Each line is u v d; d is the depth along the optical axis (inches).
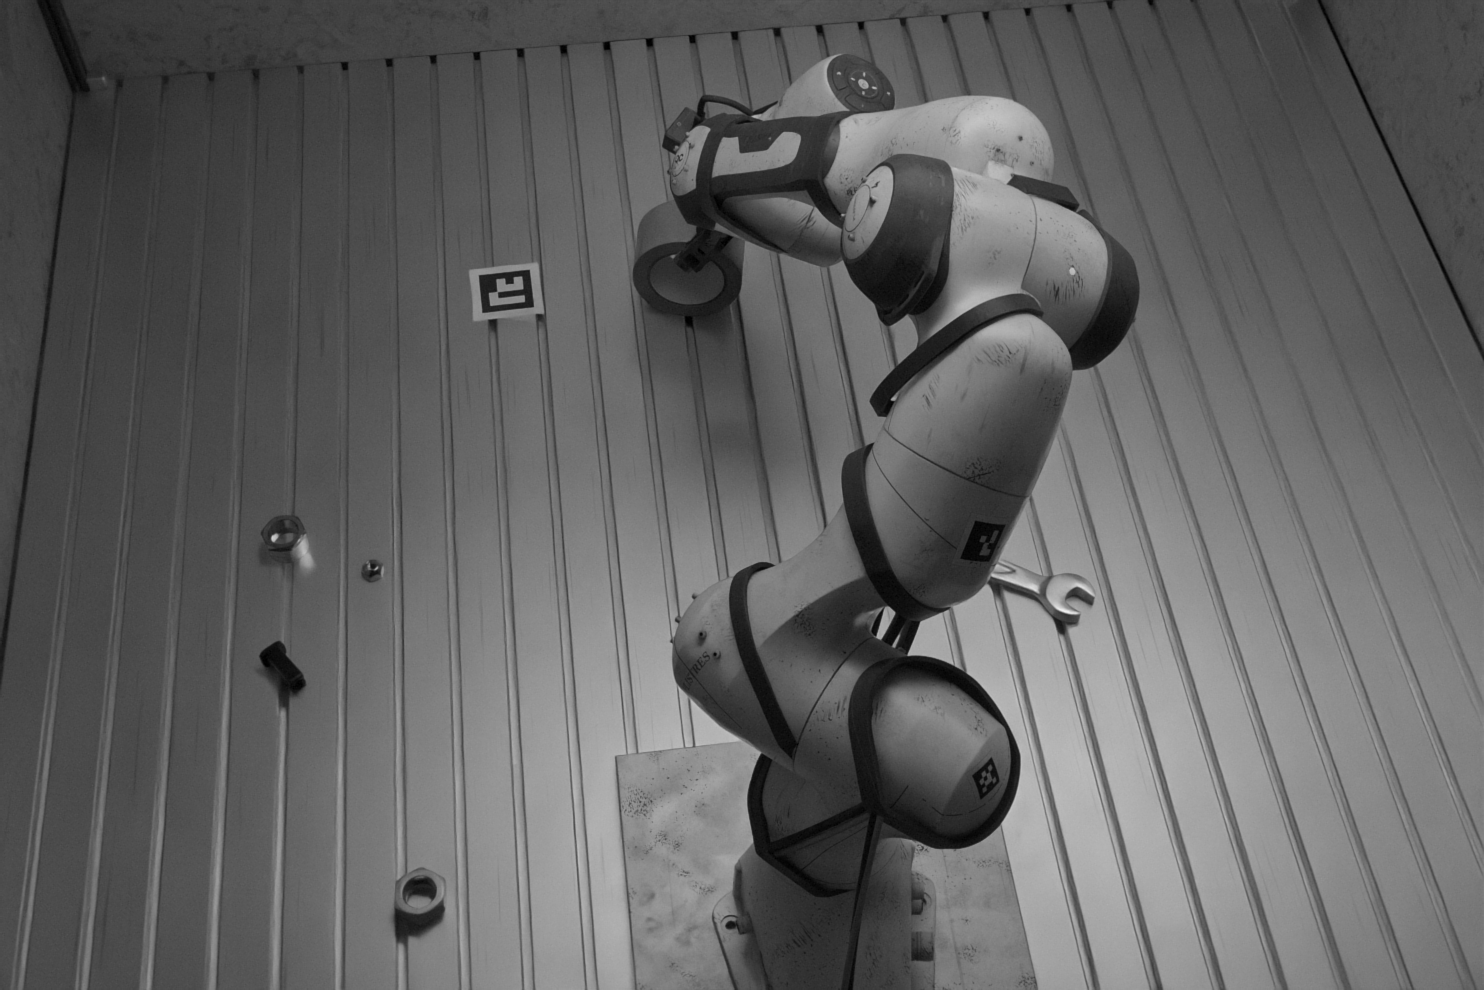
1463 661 69.26
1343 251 81.51
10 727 66.89
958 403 47.95
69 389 76.00
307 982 61.42
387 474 73.62
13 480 72.14
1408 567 71.49
